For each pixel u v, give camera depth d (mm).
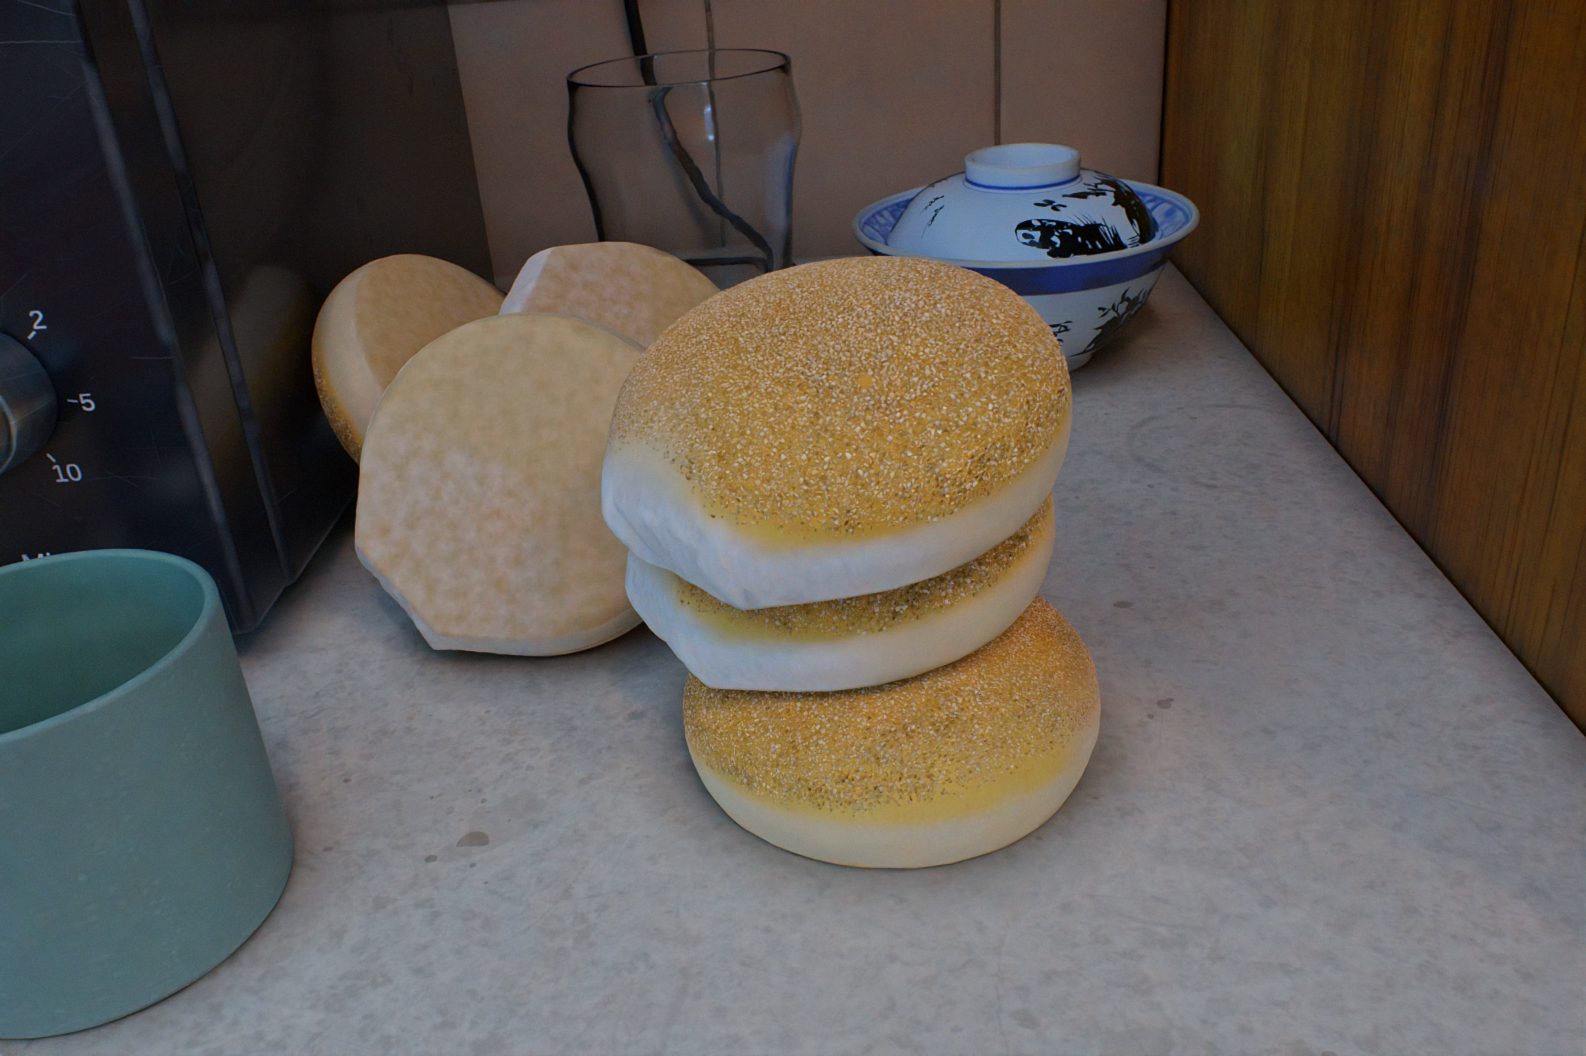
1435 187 410
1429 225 416
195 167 382
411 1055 277
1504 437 376
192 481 383
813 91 727
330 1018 287
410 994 292
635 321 478
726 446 269
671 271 498
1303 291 529
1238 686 372
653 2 707
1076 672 333
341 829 344
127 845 277
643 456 282
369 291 454
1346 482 478
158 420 375
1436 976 276
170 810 283
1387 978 277
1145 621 406
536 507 400
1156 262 552
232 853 301
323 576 470
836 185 749
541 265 465
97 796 270
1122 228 550
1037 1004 277
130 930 284
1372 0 448
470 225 675
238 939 305
